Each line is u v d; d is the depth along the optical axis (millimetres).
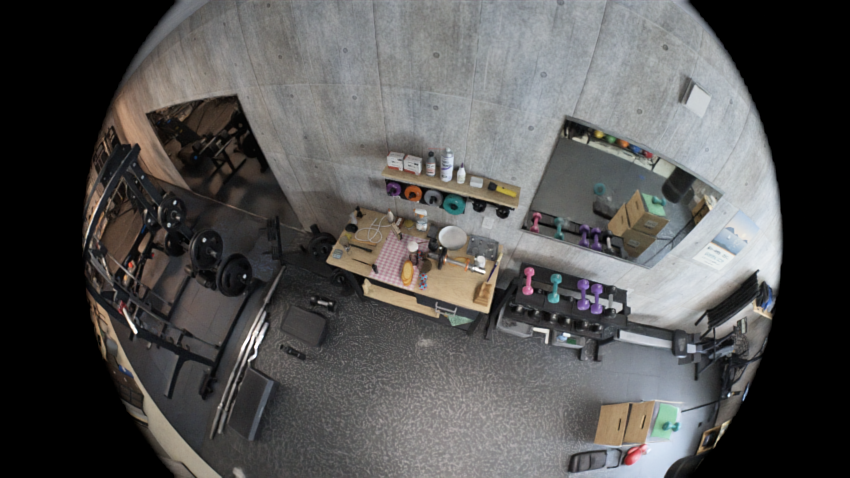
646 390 1970
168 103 1684
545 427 1910
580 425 1881
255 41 1090
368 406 2038
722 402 1450
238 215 3166
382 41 1026
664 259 1510
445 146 1457
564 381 2138
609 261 1757
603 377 2120
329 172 1953
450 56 1018
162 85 1454
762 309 987
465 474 1705
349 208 2280
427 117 1332
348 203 2221
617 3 554
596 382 2100
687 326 2085
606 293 1744
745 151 618
